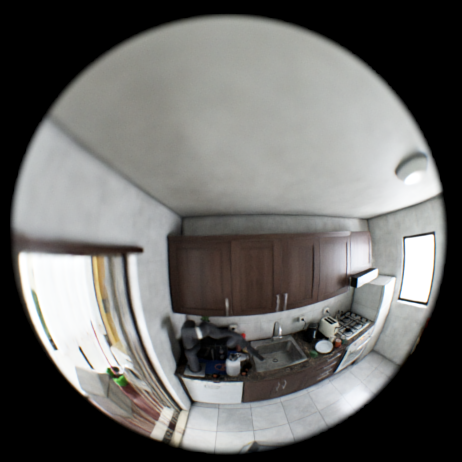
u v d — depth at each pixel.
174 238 0.985
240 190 0.758
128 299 0.529
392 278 0.605
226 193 0.799
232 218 1.349
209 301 0.941
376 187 0.415
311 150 0.347
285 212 1.244
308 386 0.499
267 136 0.323
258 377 0.575
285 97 0.164
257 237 0.980
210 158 0.447
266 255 0.979
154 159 0.397
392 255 0.720
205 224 1.347
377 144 0.147
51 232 0.100
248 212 1.256
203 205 1.014
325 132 0.238
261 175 0.579
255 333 1.184
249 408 0.436
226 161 0.472
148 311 0.601
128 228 0.530
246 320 1.211
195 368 0.649
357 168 0.344
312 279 0.942
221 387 0.578
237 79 0.131
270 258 0.975
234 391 0.563
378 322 0.512
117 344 0.694
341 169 0.402
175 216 1.178
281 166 0.488
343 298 1.185
